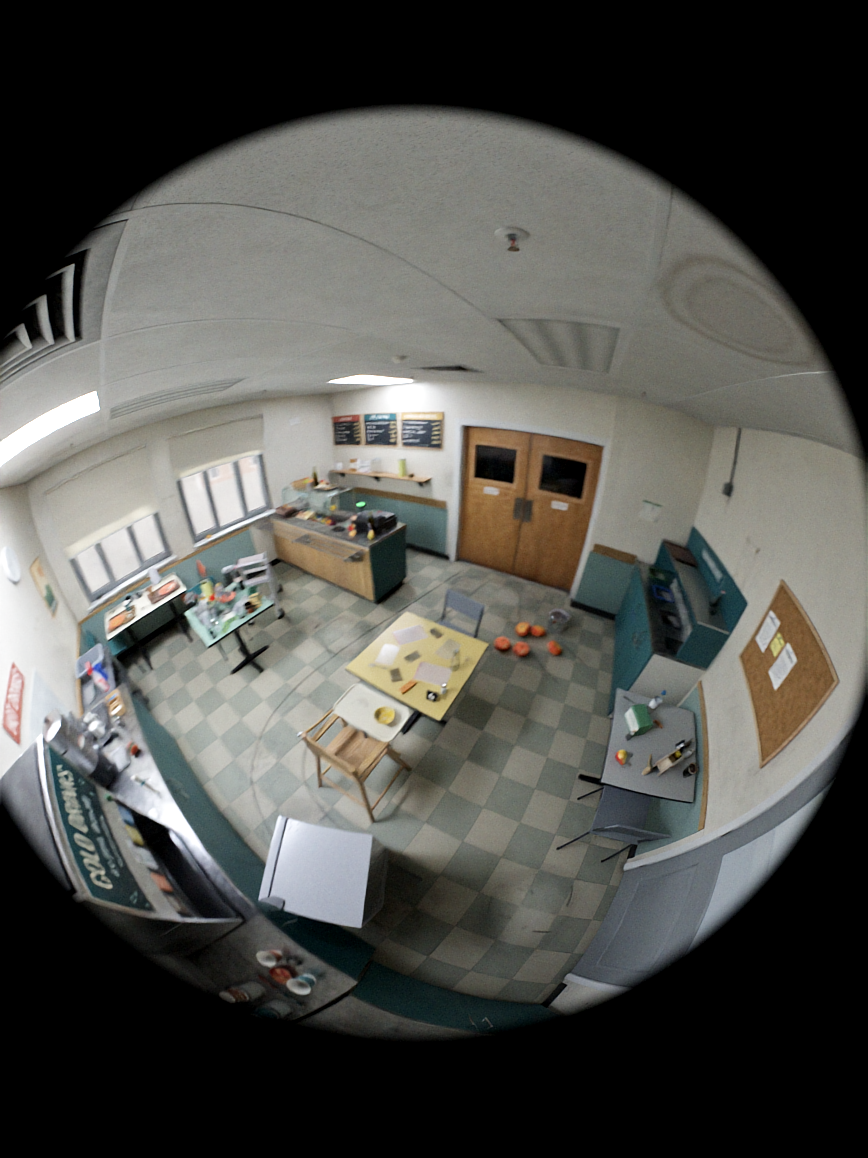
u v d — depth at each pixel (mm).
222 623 2243
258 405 3418
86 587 1978
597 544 2991
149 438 2265
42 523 1235
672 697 1585
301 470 4533
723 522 1483
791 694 357
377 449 4439
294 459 4335
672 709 1323
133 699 1357
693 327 328
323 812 1555
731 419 1006
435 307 785
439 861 1257
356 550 3191
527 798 1608
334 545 3515
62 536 1535
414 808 1622
